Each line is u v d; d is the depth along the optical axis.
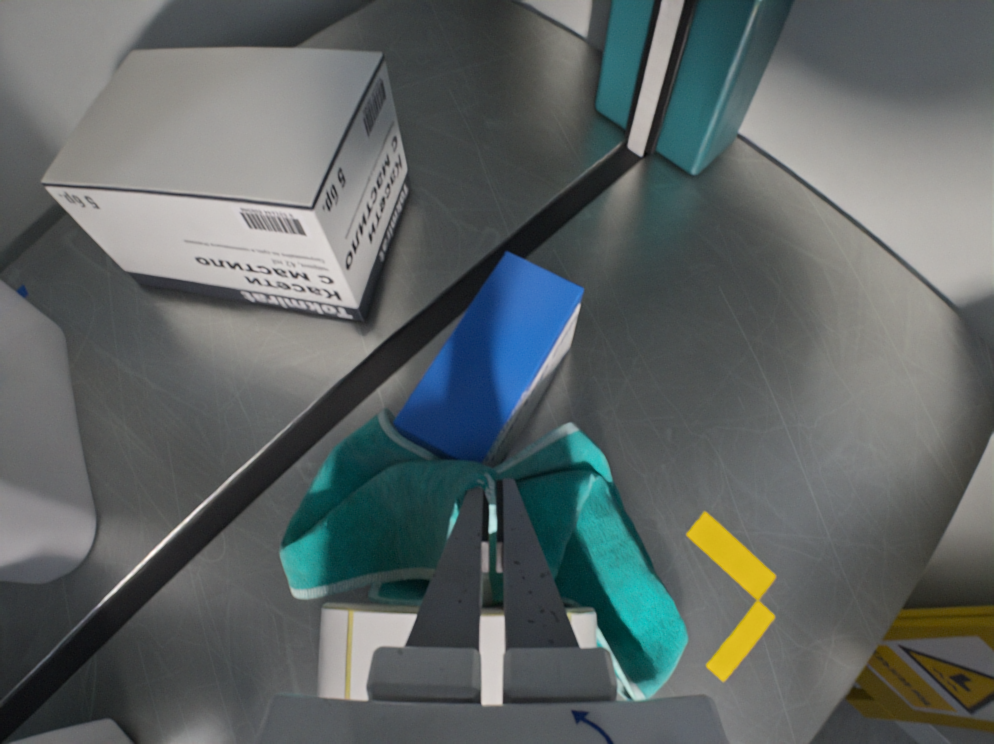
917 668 0.587
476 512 0.163
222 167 0.235
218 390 0.308
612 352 0.316
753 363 0.313
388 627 0.169
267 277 0.292
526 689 0.097
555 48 0.411
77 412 0.303
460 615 0.120
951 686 0.550
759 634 0.259
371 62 0.258
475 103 0.387
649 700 0.089
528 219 0.349
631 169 0.365
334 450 0.276
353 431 0.299
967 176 0.274
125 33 0.347
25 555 0.270
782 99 0.342
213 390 0.308
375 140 0.279
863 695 0.786
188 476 0.290
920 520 0.277
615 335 0.319
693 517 0.282
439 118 0.382
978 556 0.471
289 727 0.082
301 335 0.320
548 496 0.260
